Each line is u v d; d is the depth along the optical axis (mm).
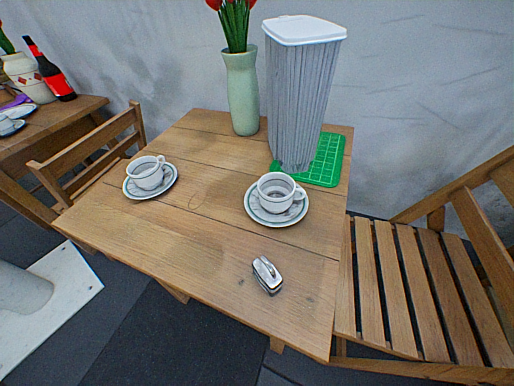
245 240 407
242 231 422
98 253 1248
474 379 372
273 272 296
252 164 570
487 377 357
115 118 762
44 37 980
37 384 843
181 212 472
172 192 521
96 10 772
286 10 547
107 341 926
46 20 903
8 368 878
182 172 573
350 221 737
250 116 619
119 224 464
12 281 914
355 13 498
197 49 718
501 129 536
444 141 607
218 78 761
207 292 345
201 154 626
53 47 1002
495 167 483
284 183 451
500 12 413
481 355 495
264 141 645
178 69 803
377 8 478
